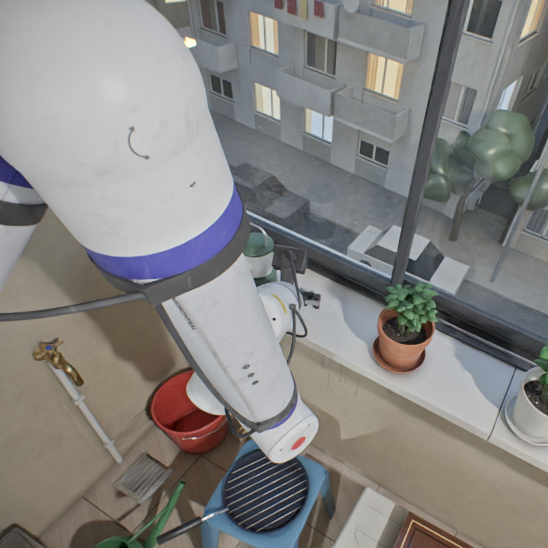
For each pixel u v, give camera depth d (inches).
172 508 57.00
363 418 57.99
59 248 43.66
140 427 68.01
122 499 63.04
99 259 13.00
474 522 60.85
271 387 22.60
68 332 48.83
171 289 13.63
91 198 10.76
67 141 9.44
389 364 38.93
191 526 44.91
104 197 10.78
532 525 54.00
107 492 63.43
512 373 40.38
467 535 64.39
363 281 44.37
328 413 61.96
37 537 58.28
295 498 49.51
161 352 64.75
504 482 51.17
